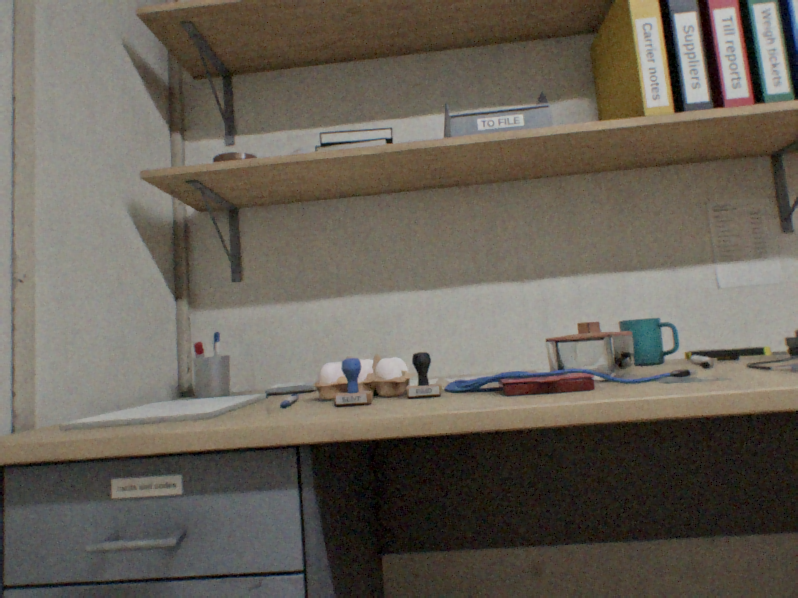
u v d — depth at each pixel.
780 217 1.198
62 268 0.884
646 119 0.977
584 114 1.264
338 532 0.735
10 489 0.648
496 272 1.239
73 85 0.955
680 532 1.098
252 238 1.294
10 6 0.819
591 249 1.228
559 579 1.156
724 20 1.002
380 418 0.593
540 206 1.248
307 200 1.280
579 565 1.156
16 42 0.817
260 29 1.162
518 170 1.180
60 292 0.875
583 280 1.222
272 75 1.336
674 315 1.198
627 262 1.218
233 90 1.340
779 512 1.088
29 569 0.635
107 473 0.640
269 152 1.314
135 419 0.708
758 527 1.088
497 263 1.241
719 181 1.222
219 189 1.146
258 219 1.298
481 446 1.147
